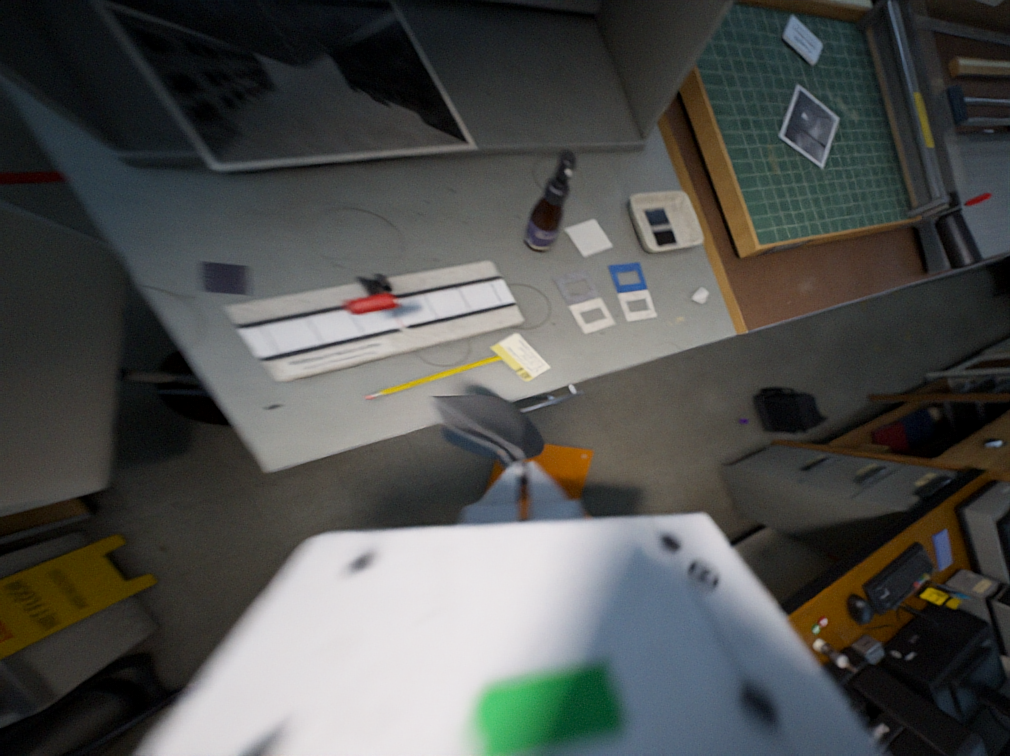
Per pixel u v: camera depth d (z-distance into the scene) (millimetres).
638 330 350
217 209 231
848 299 470
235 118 224
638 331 350
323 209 252
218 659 920
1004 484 878
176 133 214
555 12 304
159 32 211
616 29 303
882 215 431
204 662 909
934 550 822
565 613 64
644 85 305
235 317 224
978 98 458
